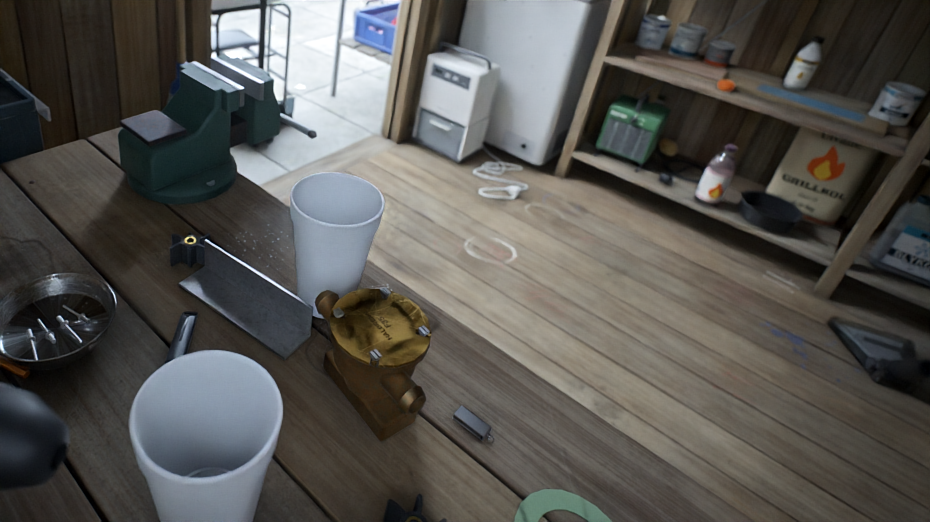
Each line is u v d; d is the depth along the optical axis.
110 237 0.700
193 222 0.739
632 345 1.817
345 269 0.574
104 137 0.898
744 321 1.953
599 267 2.130
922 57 2.064
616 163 2.525
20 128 0.836
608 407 1.611
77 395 0.516
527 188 2.556
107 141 0.889
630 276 2.103
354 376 0.487
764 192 2.291
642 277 2.104
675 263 2.190
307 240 0.562
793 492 1.443
